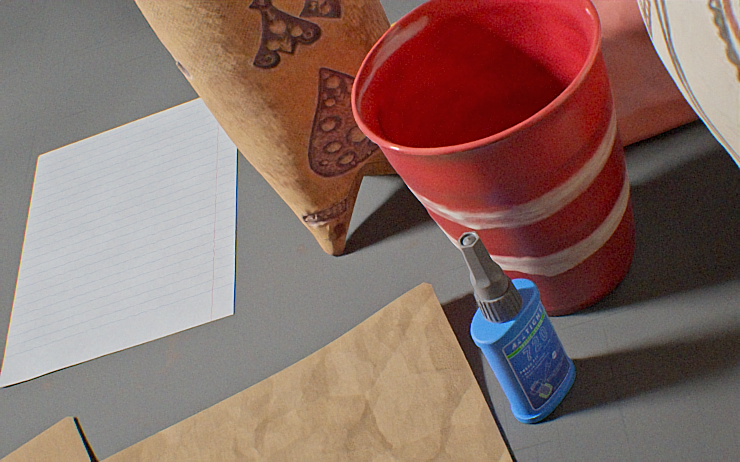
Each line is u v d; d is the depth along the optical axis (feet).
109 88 3.404
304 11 2.345
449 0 2.330
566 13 2.241
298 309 2.653
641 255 2.430
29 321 2.919
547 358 2.230
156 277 2.864
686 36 1.812
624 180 2.296
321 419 2.436
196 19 2.313
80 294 2.917
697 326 2.285
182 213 2.972
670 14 1.830
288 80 2.403
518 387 2.218
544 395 2.251
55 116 3.409
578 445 2.216
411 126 2.357
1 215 3.215
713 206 2.444
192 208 2.971
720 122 1.893
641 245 2.445
